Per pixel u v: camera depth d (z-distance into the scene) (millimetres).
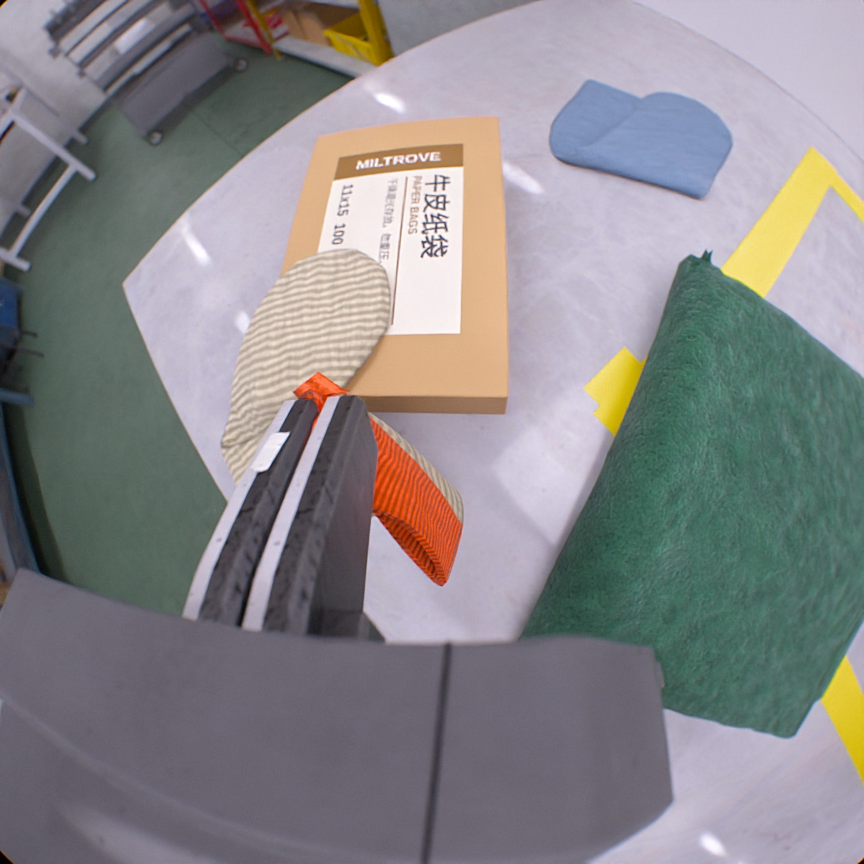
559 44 258
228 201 277
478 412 212
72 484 1241
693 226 214
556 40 259
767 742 152
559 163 235
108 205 1506
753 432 163
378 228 194
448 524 132
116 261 1384
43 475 1295
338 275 187
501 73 258
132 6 1215
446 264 185
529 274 226
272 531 60
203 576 53
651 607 166
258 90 1432
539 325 220
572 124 235
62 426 1301
